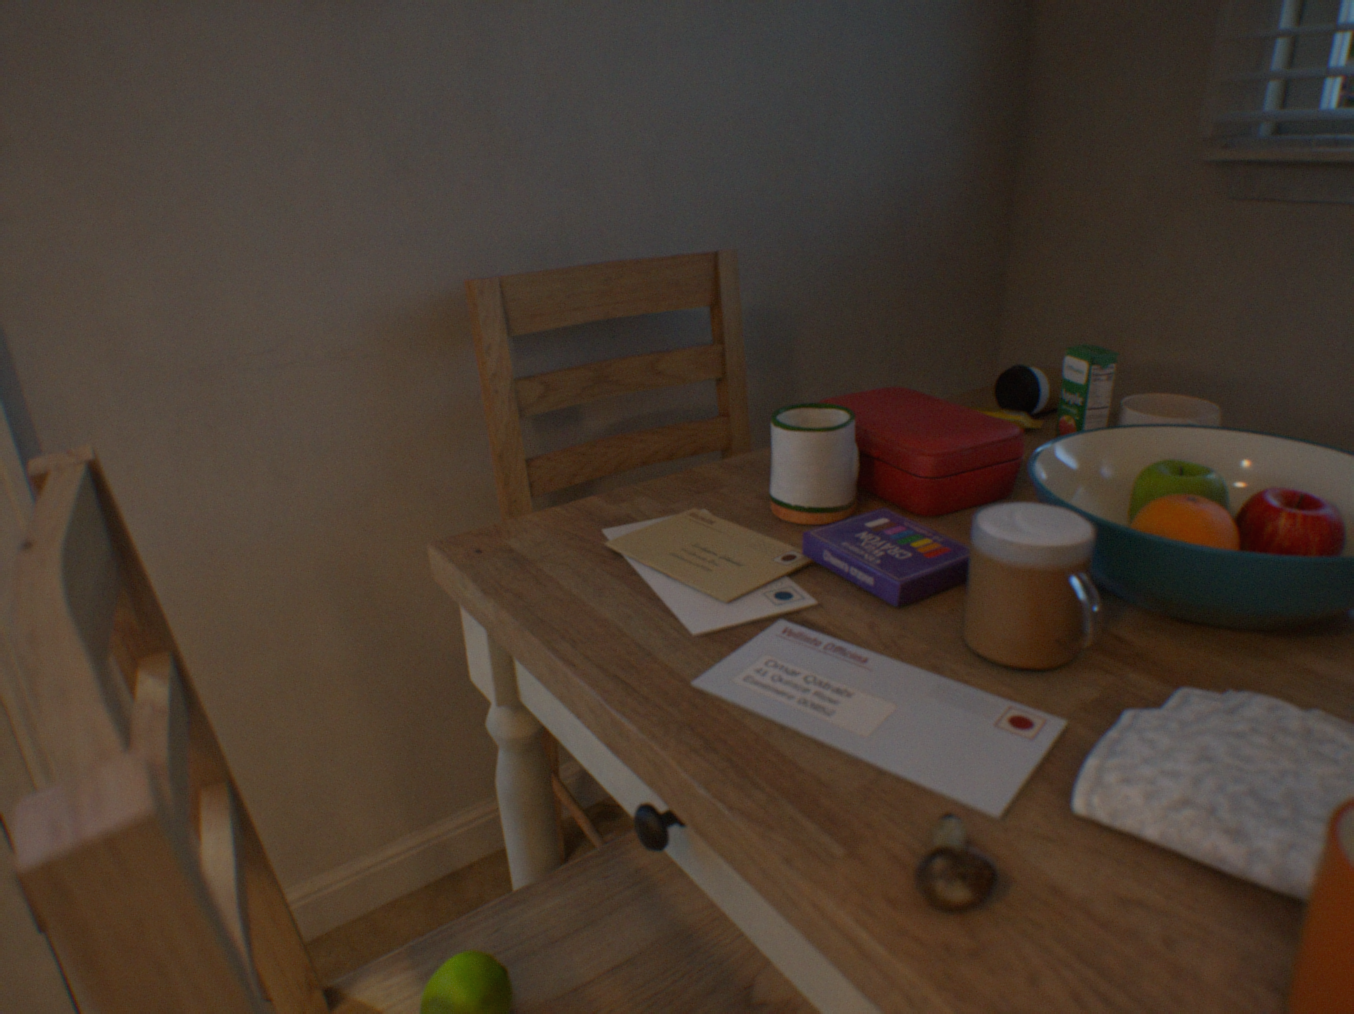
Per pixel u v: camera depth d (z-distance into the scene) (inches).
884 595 28.87
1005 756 21.77
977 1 64.16
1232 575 24.41
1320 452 31.07
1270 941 16.85
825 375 66.37
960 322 73.25
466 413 51.23
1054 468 32.23
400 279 46.98
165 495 43.64
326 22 41.70
